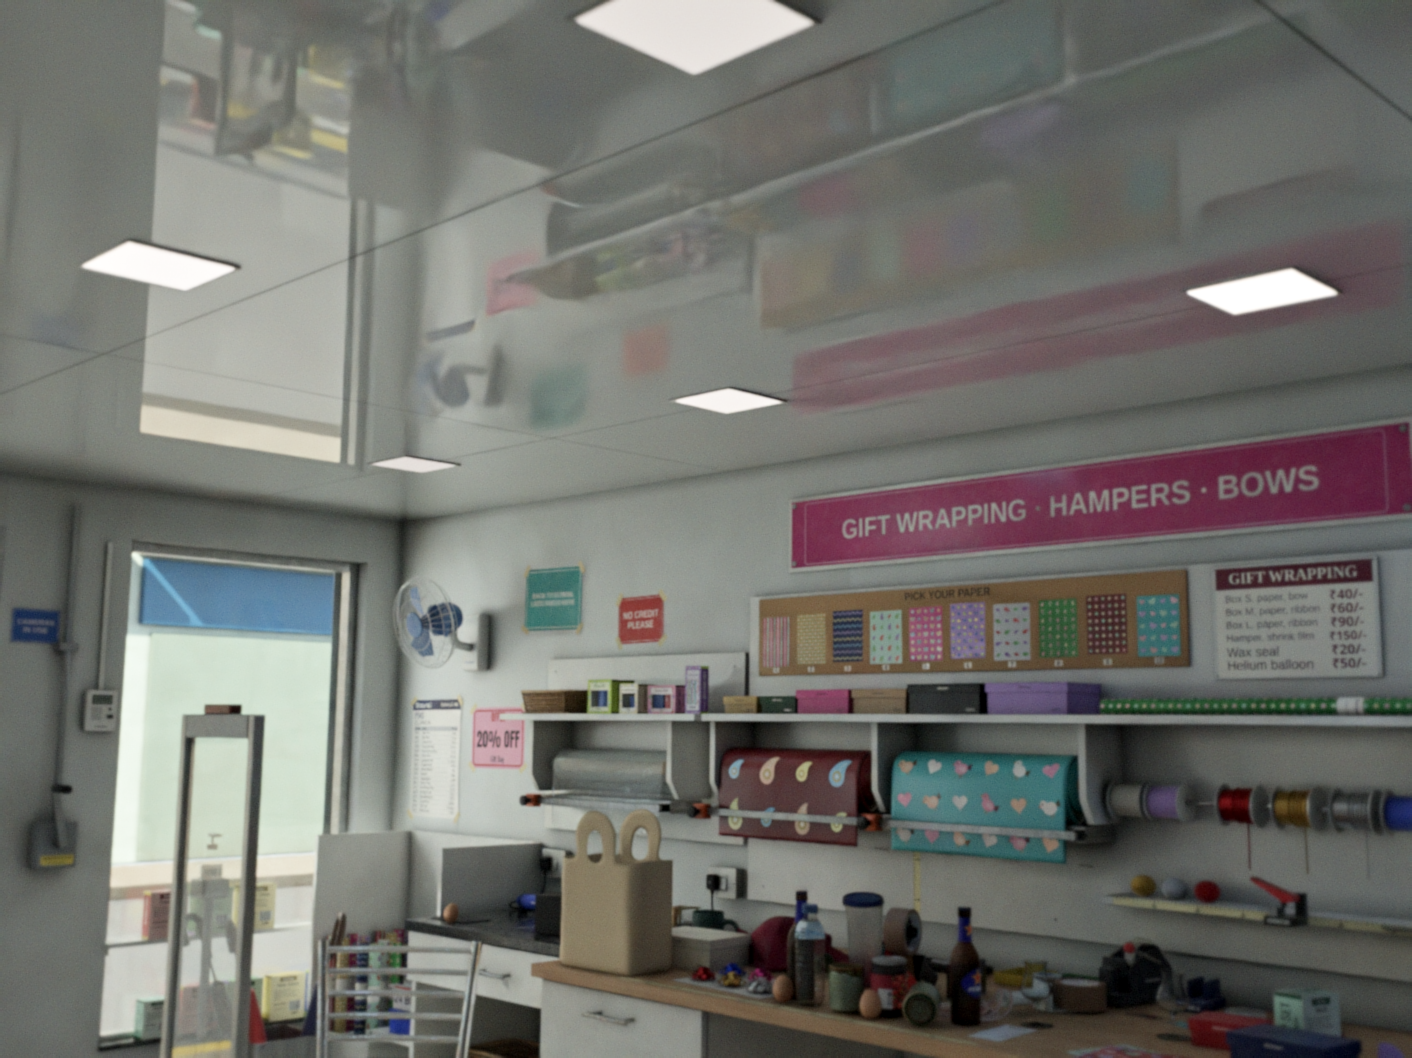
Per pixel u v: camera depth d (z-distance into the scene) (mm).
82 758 4787
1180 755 3370
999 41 1696
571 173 2111
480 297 2724
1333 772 3129
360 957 4987
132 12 1656
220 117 1936
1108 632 3521
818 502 4226
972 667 3781
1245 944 3223
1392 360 3103
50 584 4762
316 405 3661
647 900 3563
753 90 1831
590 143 2003
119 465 4550
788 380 3337
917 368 3213
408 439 4079
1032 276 2560
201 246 2458
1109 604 3526
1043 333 2922
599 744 4762
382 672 5596
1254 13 1626
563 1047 3602
